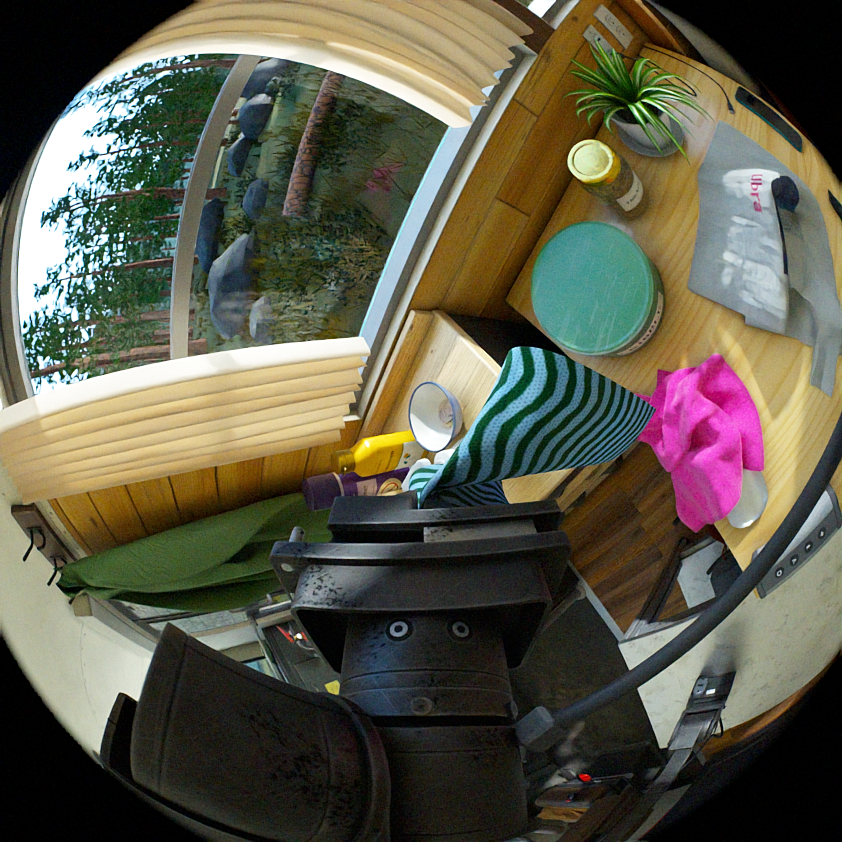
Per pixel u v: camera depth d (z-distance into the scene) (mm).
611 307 380
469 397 496
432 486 172
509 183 415
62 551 339
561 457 190
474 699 69
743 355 302
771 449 275
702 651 355
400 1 108
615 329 382
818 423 201
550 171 423
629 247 342
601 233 367
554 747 1197
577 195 451
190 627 1025
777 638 214
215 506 588
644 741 760
